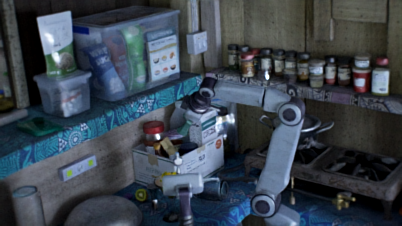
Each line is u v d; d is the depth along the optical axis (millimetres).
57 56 2119
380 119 2252
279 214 1704
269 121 2573
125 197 2247
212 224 2066
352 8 2136
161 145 2351
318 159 2242
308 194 2097
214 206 2185
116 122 2208
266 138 2611
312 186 2222
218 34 2566
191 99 1715
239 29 2521
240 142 2710
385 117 2237
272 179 1675
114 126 2203
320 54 2322
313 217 2080
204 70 2691
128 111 2251
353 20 2149
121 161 2337
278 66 2400
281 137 1625
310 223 2094
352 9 2138
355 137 2341
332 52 2288
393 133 2237
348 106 2318
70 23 2159
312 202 2173
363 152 2273
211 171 2428
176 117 2454
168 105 2518
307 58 2319
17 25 2218
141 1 2735
